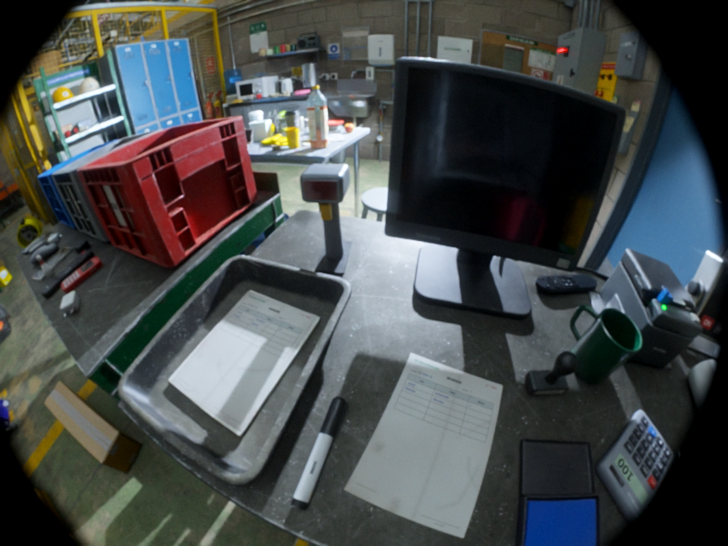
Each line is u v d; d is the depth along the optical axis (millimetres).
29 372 947
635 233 1029
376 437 272
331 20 2332
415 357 353
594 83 1230
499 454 241
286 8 2331
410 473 238
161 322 406
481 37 1938
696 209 560
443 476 231
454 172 346
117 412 904
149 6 1658
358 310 423
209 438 261
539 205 326
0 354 982
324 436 261
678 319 215
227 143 506
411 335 383
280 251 549
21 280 1679
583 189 288
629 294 314
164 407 285
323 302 431
